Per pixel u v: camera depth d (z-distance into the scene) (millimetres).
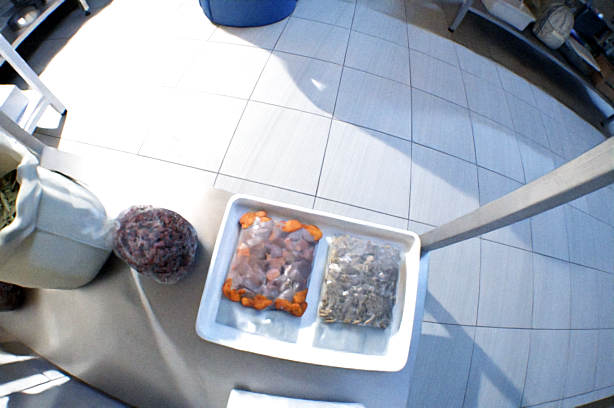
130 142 811
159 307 462
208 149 834
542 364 698
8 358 304
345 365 443
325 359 450
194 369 431
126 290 462
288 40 1070
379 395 452
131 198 529
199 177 797
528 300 785
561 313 780
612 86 1084
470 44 1316
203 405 408
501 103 1144
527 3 1206
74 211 349
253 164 834
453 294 765
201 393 416
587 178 183
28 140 479
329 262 535
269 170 833
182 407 399
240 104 911
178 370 425
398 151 922
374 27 1199
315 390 445
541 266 842
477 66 1231
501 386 664
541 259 853
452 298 760
